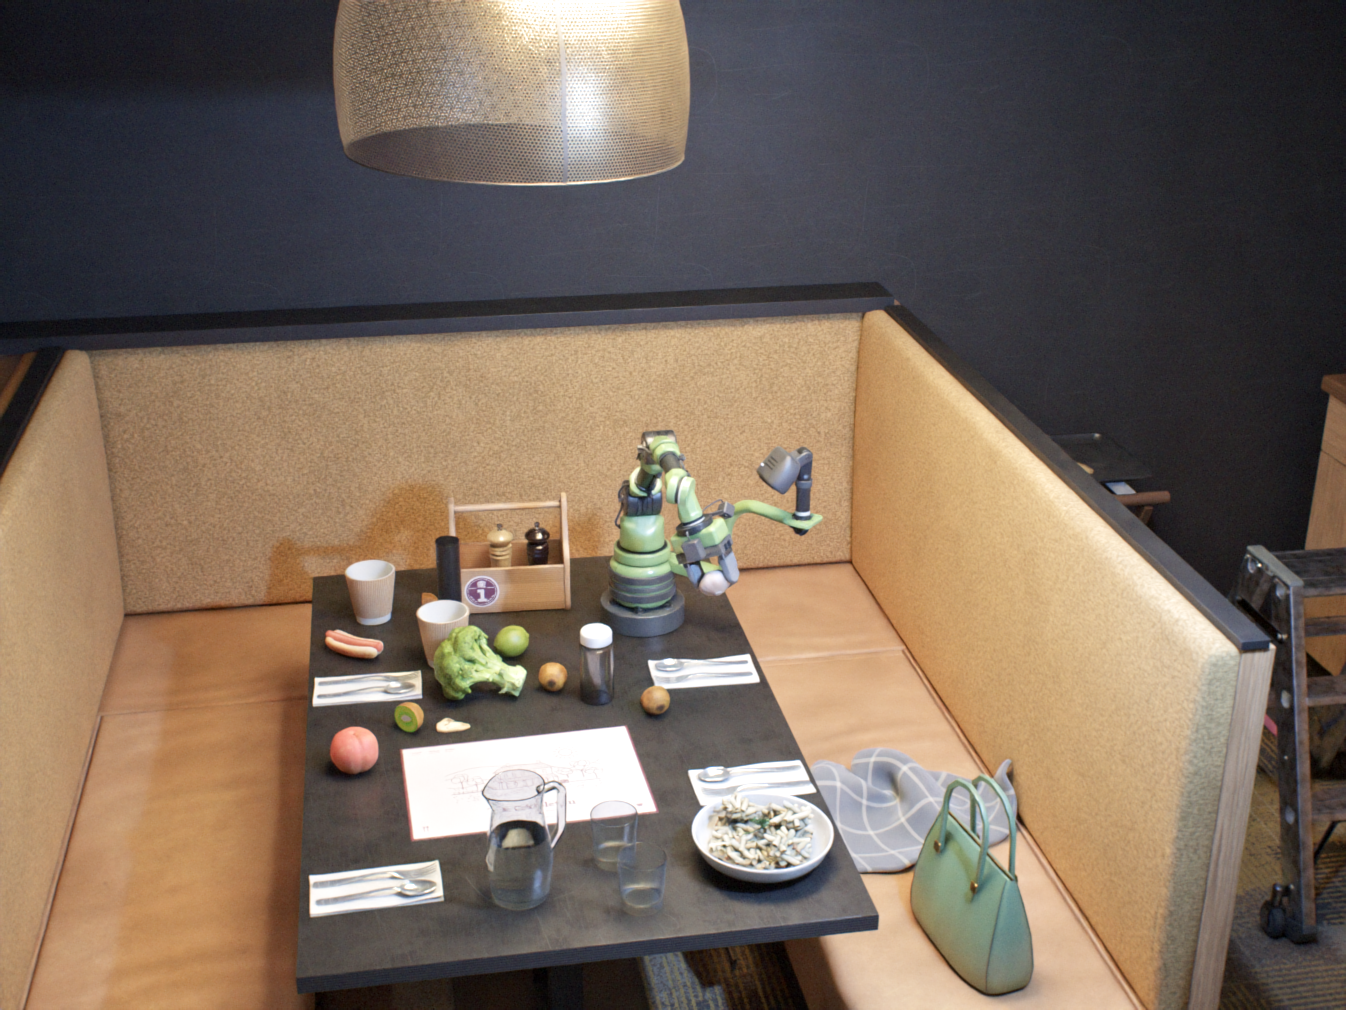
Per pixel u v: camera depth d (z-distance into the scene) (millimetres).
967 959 2900
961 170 4244
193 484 4092
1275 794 4274
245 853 3279
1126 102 4250
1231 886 2708
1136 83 4236
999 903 2839
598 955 2544
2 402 3549
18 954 2837
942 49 4116
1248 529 4804
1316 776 4353
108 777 3531
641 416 4227
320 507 4174
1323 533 4637
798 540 4448
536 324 4054
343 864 2727
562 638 3461
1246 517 4788
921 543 3836
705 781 2949
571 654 3396
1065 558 3030
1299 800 3654
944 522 3669
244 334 3941
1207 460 4693
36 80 3784
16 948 2822
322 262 4053
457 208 4059
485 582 3538
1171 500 4723
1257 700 2575
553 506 3562
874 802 3383
